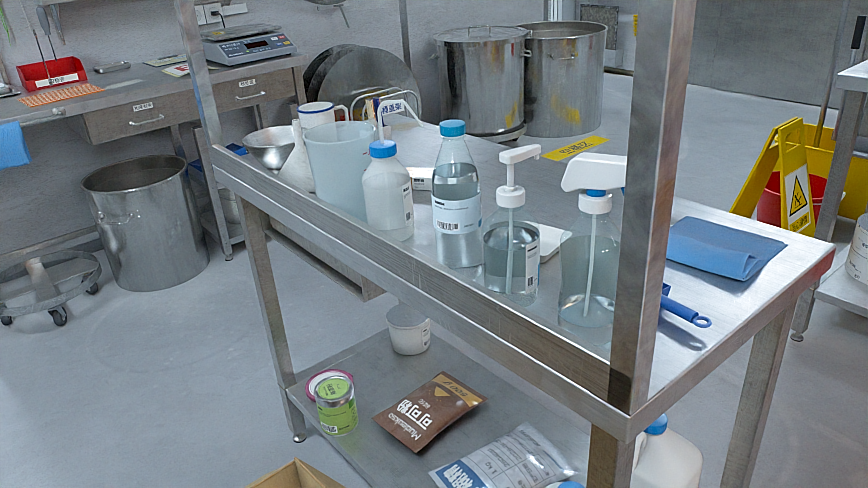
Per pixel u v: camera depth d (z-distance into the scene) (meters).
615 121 4.094
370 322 2.229
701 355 0.681
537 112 3.835
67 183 2.725
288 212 1.114
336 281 1.206
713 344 0.696
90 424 1.848
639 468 1.067
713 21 4.491
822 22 3.900
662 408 0.652
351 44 3.327
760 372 0.969
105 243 2.472
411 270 0.842
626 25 5.054
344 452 1.430
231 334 2.221
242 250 2.804
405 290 0.874
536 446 1.349
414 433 1.424
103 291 2.560
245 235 1.437
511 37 3.323
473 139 1.392
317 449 1.702
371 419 1.509
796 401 1.728
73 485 1.638
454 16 3.774
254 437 1.758
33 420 1.878
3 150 1.962
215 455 1.706
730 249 0.827
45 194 2.683
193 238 2.575
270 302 1.514
